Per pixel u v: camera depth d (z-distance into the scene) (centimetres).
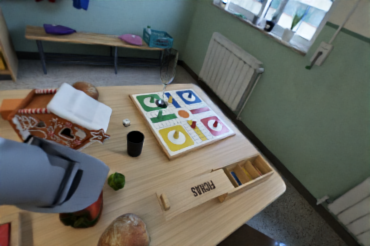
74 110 40.9
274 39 162.9
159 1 221.3
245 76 185.2
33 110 37.6
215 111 87.0
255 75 184.7
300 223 143.9
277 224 136.6
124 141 56.6
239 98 196.3
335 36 128.2
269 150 189.3
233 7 209.6
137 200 44.5
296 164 168.1
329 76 136.0
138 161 52.8
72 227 35.1
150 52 258.3
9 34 163.4
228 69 202.7
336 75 132.3
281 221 139.7
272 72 173.1
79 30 195.8
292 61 156.4
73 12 183.2
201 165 59.4
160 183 49.9
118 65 236.2
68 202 24.9
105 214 40.0
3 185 15.8
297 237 133.8
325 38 134.1
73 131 42.7
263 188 60.6
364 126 123.8
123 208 42.1
